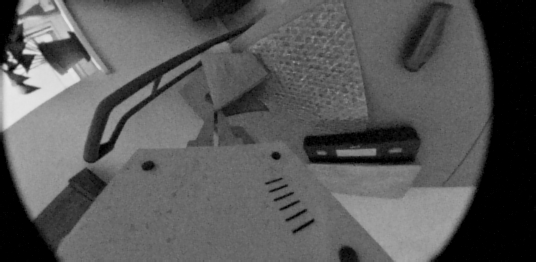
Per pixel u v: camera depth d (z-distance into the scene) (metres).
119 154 0.368
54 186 0.195
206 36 0.805
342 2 0.108
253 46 0.200
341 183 0.249
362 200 0.270
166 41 0.594
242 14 0.838
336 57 0.148
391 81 0.125
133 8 0.479
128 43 0.455
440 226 0.111
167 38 0.601
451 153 0.109
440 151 0.121
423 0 0.065
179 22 0.668
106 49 0.386
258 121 0.330
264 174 0.057
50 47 0.239
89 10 0.335
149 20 0.536
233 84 0.199
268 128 0.329
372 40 0.114
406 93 0.120
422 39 0.073
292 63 0.186
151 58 0.527
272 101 0.259
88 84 0.330
